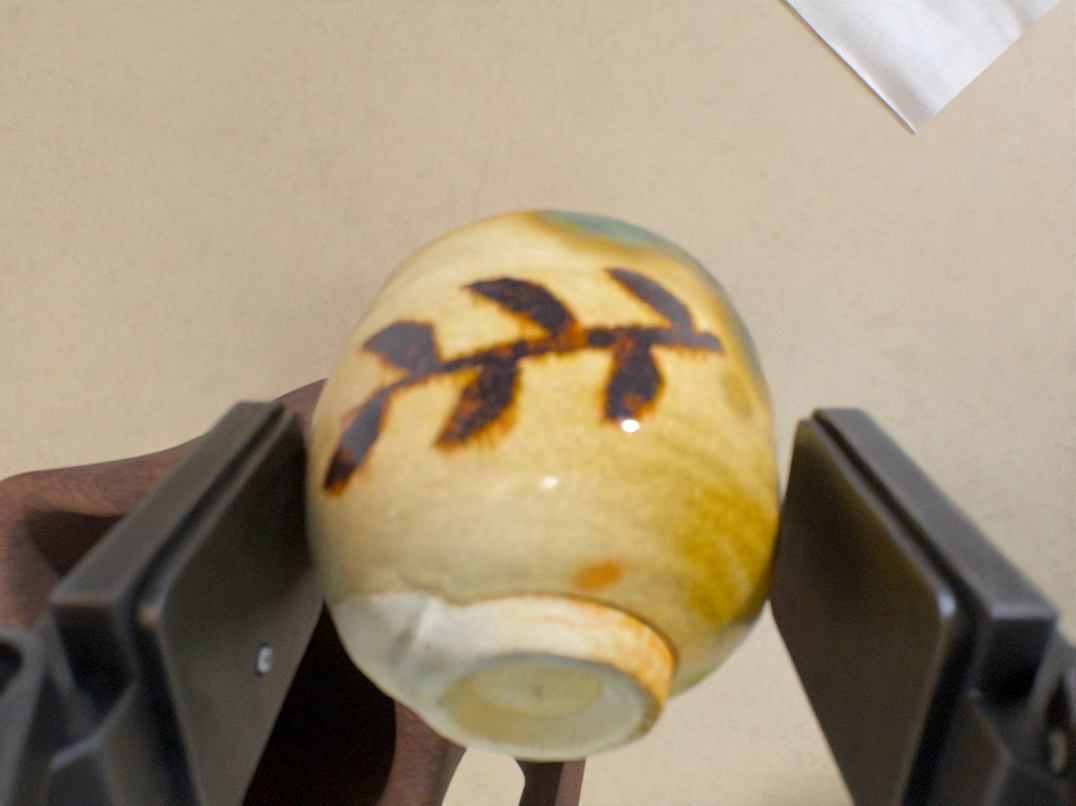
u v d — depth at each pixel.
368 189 0.319
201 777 0.065
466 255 0.085
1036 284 0.273
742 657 0.307
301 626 0.092
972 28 0.268
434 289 0.082
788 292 0.290
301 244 0.328
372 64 0.313
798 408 0.293
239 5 0.322
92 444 0.359
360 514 0.074
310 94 0.320
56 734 0.052
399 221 0.318
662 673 0.073
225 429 0.081
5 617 0.159
